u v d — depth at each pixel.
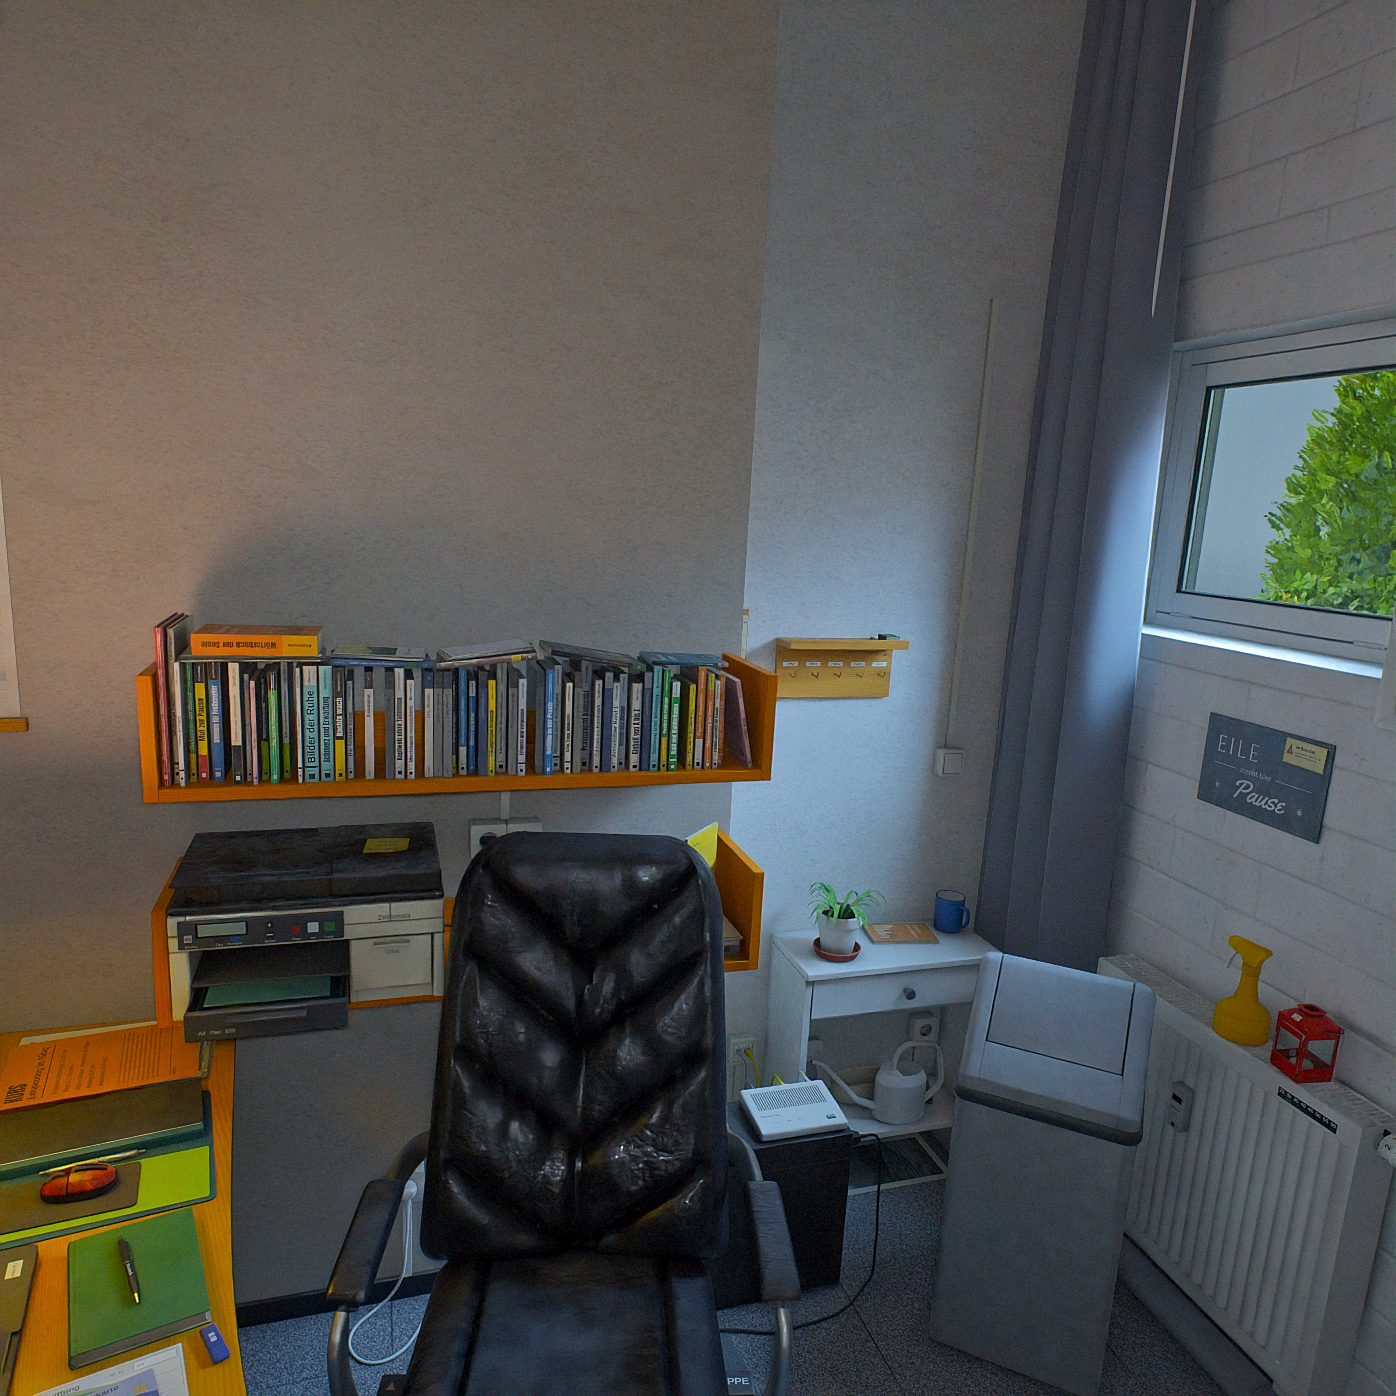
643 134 1.898
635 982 1.746
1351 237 1.945
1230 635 2.351
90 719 1.819
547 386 1.940
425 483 1.909
